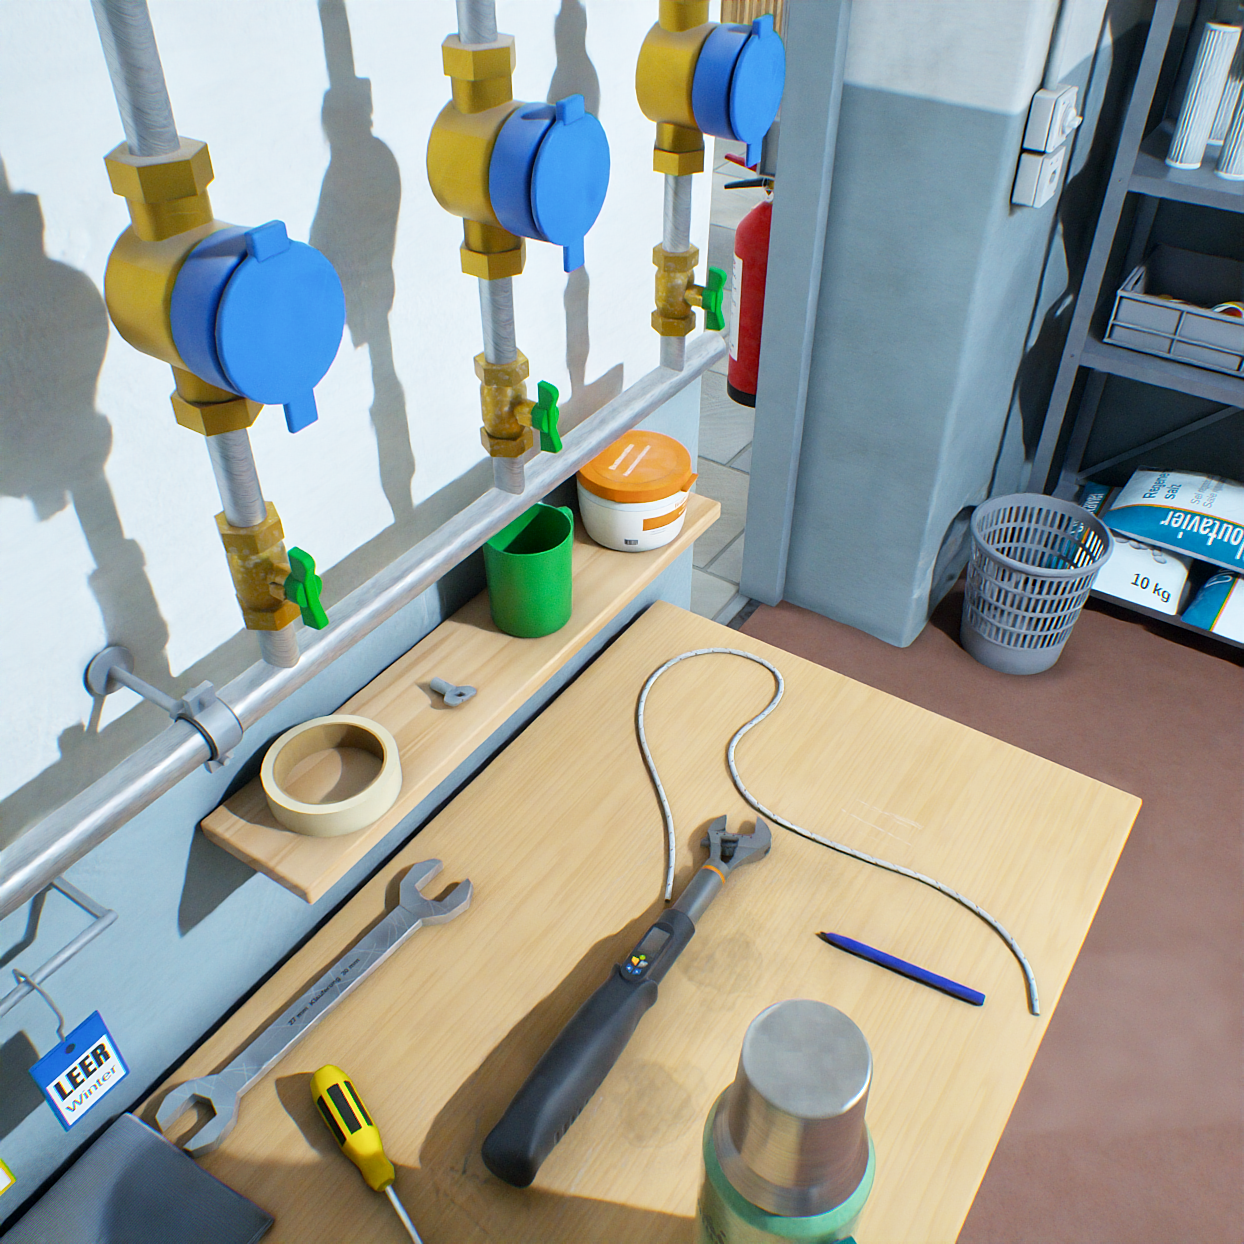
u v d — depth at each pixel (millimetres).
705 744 1158
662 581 1361
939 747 1155
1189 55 2320
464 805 1097
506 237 711
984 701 2468
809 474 2496
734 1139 595
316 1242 795
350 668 917
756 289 2421
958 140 1940
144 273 516
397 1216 808
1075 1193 1679
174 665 758
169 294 510
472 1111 867
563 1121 819
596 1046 854
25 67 538
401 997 940
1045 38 1851
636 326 1099
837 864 1044
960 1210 811
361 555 878
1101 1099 1789
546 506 973
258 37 638
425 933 987
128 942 816
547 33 839
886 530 2460
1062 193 2318
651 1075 889
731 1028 919
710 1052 904
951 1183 826
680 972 958
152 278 513
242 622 796
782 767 1134
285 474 779
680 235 905
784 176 2106
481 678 942
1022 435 2862
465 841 1064
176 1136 852
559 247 948
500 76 650
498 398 781
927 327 2155
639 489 1022
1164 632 2642
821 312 2264
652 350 1142
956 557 2731
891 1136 852
